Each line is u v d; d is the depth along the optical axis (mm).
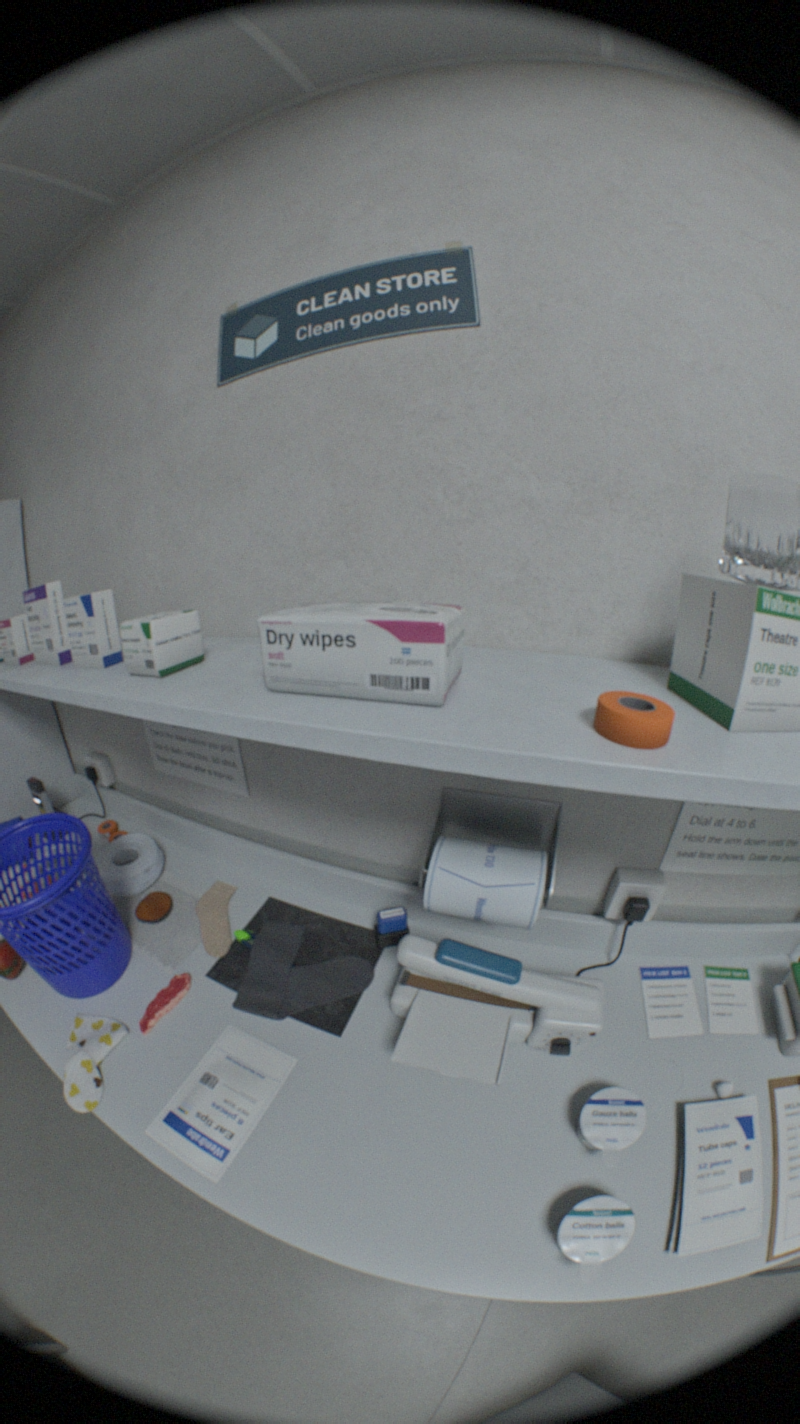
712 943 511
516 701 328
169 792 898
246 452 516
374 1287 326
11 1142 447
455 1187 268
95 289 437
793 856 428
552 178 181
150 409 534
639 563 405
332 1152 320
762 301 172
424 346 380
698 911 529
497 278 305
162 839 929
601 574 428
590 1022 400
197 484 564
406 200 263
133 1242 315
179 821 879
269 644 343
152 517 619
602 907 594
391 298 355
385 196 265
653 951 561
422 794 636
